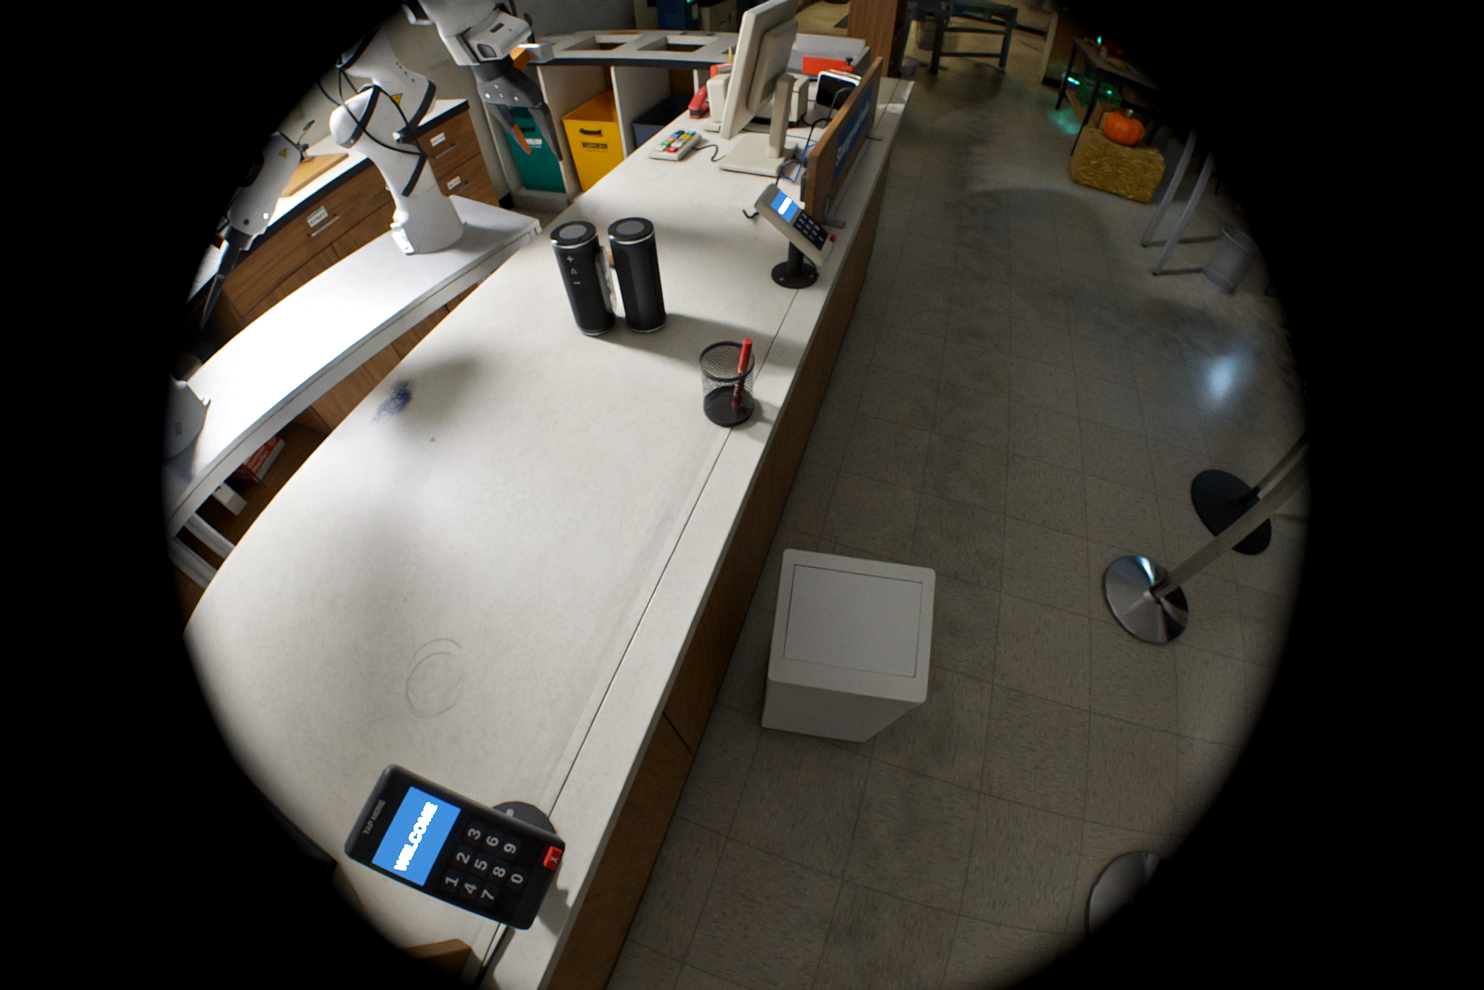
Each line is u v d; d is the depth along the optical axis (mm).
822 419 2016
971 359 2221
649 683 556
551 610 606
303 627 587
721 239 1098
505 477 724
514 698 545
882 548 1677
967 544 1681
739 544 1015
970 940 1041
